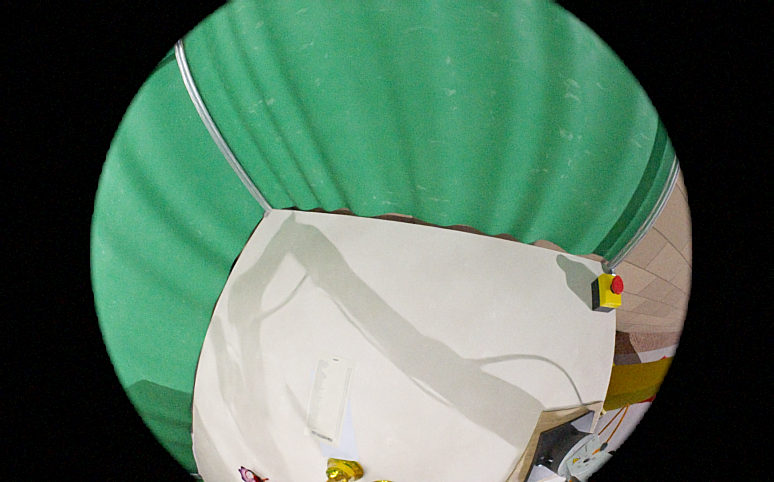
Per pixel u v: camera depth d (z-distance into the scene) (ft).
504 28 0.258
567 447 0.283
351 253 1.490
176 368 0.835
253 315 1.355
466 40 0.403
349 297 1.306
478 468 0.530
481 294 1.147
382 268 1.376
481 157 0.917
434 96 0.687
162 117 0.413
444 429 0.756
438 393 0.891
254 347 1.200
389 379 0.984
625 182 0.450
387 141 1.049
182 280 1.106
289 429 0.827
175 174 0.844
